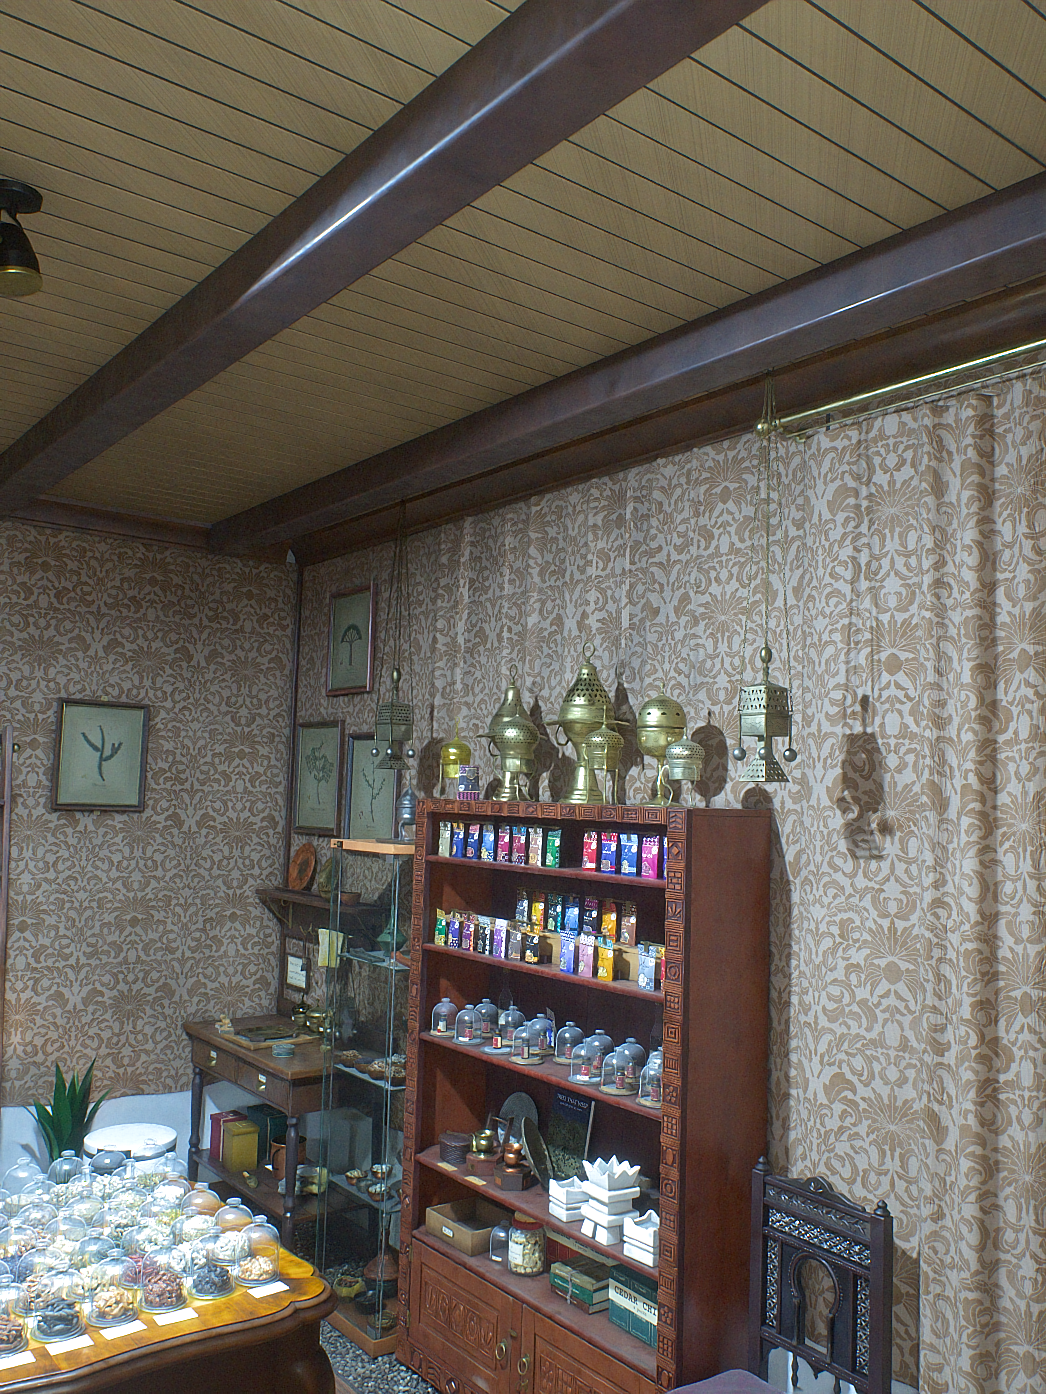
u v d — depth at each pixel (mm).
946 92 1828
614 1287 3041
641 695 3449
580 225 2288
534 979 3725
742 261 2421
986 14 1646
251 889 5115
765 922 2981
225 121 1969
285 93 1885
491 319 2753
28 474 3807
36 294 2692
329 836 4931
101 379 3133
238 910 5075
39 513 4599
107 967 4714
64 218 2326
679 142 1988
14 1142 4471
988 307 2551
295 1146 4120
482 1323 3319
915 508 2700
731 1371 2764
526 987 3755
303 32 1731
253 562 5192
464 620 4206
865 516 2807
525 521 3980
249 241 2383
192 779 4973
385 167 1940
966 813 2481
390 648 4641
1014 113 1877
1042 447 2448
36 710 4590
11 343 3000
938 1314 2483
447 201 1970
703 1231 2792
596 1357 2933
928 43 1712
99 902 4708
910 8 1639
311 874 4934
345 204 2048
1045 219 2032
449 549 4348
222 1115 4784
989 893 2460
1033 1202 2347
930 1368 2480
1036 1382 2318
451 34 1726
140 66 1825
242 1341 2200
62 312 2790
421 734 4410
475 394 3272
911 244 2250
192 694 4989
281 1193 4333
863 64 1765
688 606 3323
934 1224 2501
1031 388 2458
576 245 2372
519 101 1680
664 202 2190
